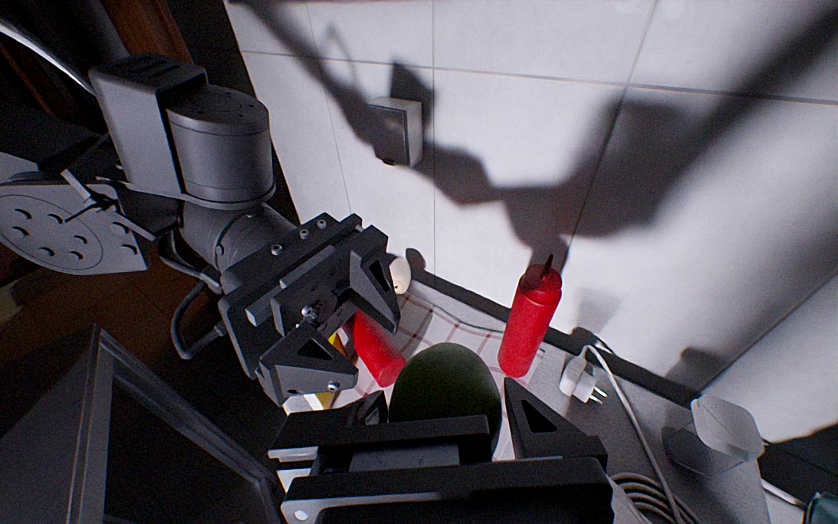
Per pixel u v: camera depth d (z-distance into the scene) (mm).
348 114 532
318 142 621
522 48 332
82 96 912
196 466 1160
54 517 327
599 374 446
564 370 453
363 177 602
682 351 422
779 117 256
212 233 185
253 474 970
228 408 1320
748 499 334
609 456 369
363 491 87
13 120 168
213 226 186
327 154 626
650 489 339
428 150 478
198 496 1090
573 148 358
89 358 472
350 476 92
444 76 398
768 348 358
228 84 690
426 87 421
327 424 112
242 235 182
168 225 207
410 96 443
